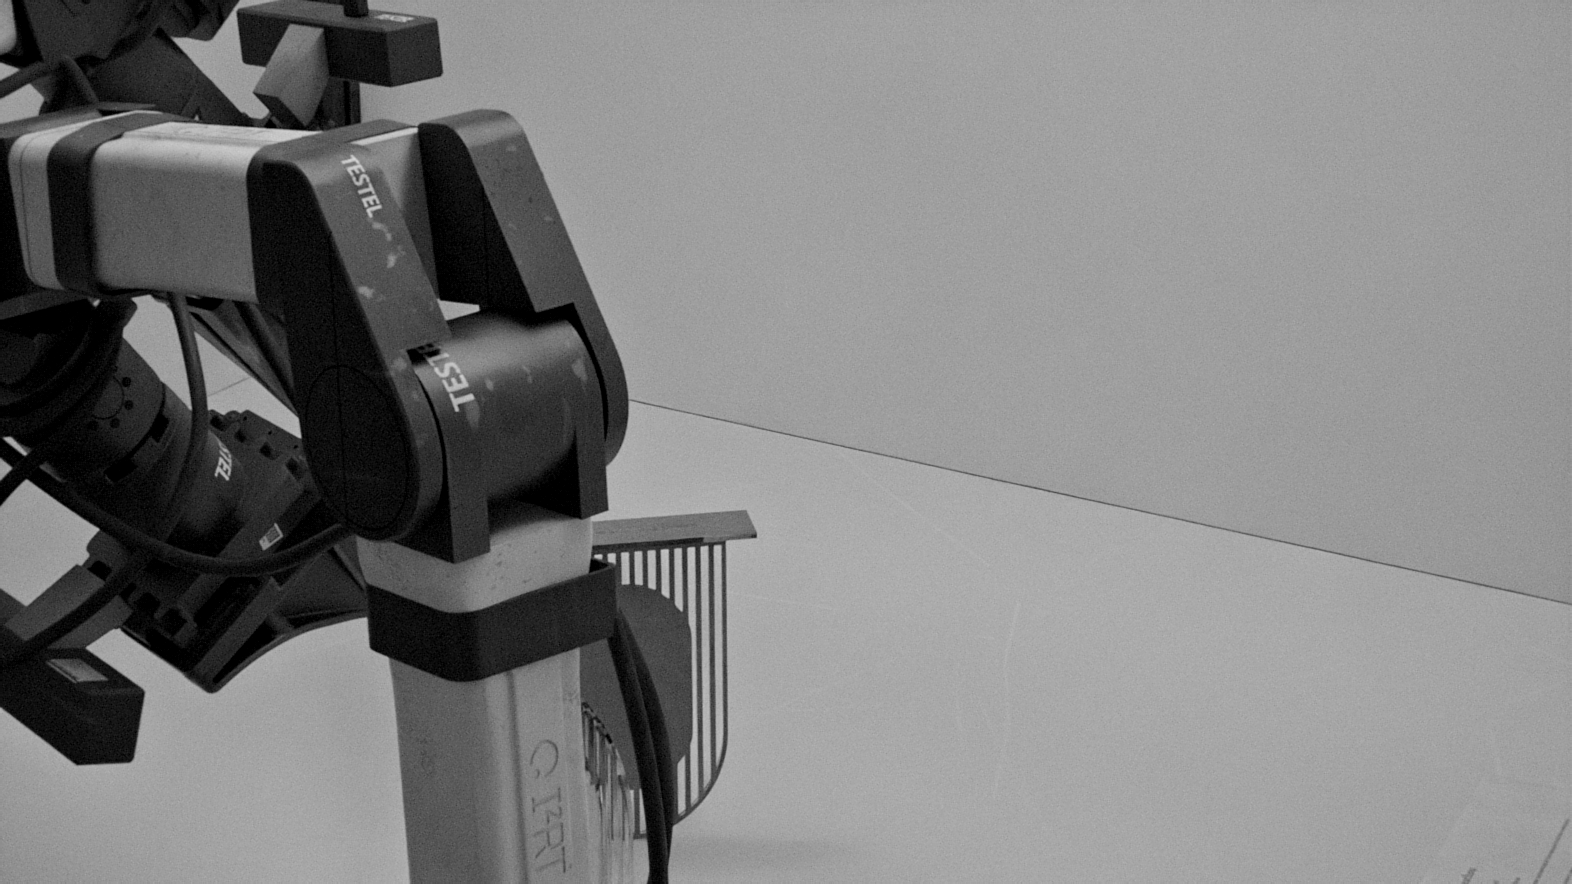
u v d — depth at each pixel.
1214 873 1.686
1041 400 2.149
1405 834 1.726
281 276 1.079
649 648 1.680
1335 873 1.686
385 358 1.051
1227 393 2.078
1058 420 2.147
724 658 1.690
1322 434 2.053
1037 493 2.164
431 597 1.085
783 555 2.065
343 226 1.058
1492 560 2.020
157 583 1.315
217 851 1.700
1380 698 1.879
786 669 1.909
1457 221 1.966
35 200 1.204
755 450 2.232
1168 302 2.080
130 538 1.261
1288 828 1.731
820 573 2.039
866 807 1.750
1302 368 2.047
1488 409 1.992
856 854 1.702
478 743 1.102
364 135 1.113
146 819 1.732
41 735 1.283
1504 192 1.946
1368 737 1.832
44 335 1.253
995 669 1.911
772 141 2.195
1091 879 1.679
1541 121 1.921
